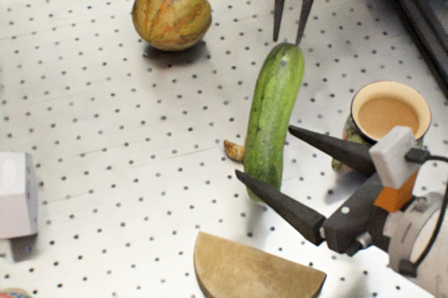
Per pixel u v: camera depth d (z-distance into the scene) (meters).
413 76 0.910
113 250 0.774
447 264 0.559
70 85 0.896
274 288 0.722
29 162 0.766
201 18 0.874
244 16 0.963
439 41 0.909
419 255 0.578
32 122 0.865
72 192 0.813
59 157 0.838
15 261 0.766
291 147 0.850
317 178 0.827
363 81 0.905
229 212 0.801
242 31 0.948
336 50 0.932
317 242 0.651
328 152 0.727
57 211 0.799
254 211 0.802
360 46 0.937
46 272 0.760
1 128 0.859
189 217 0.797
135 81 0.900
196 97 0.888
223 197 0.812
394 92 0.795
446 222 0.575
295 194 0.815
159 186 0.818
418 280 0.588
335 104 0.885
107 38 0.939
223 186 0.819
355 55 0.931
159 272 0.761
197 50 0.929
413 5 0.936
